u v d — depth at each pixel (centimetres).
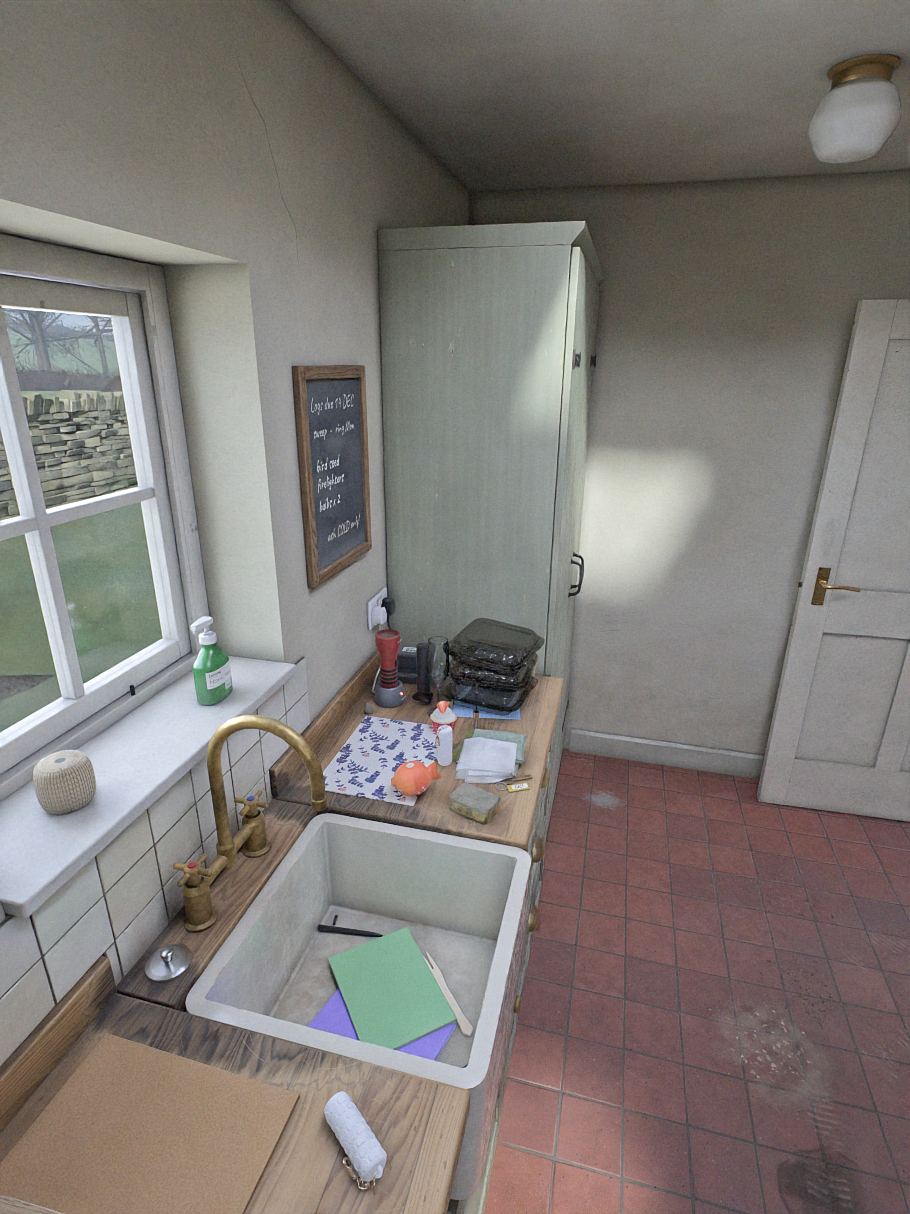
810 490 256.2
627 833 265.6
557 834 264.3
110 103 83.0
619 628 294.9
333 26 126.9
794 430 250.6
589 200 241.8
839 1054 181.0
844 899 233.7
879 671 255.5
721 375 250.4
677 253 240.5
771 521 263.6
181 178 96.8
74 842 88.5
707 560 275.1
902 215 220.7
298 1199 73.8
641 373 257.1
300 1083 85.6
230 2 103.7
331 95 138.4
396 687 178.6
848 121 139.4
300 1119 81.6
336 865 139.5
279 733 102.8
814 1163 156.2
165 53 91.3
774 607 274.8
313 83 130.8
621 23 124.6
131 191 87.8
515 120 175.1
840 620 250.7
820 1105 168.5
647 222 239.6
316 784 104.5
